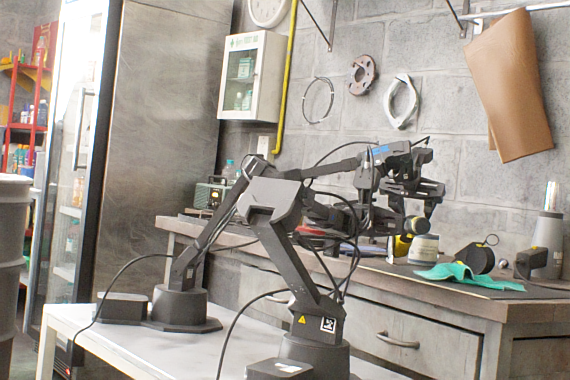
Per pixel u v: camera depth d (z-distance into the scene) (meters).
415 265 1.919
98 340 1.563
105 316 1.691
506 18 2.081
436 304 1.555
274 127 3.146
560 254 1.956
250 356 1.534
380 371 1.533
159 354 1.468
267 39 3.042
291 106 3.059
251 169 1.687
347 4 2.822
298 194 1.160
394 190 1.723
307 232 2.495
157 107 3.204
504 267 2.118
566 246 1.989
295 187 1.163
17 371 3.311
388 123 2.591
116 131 3.105
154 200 3.231
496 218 2.192
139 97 3.152
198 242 1.741
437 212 2.378
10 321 2.788
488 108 2.057
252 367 1.241
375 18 2.692
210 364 1.437
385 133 2.602
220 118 3.256
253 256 2.191
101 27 3.083
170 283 1.731
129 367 1.451
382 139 2.609
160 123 3.218
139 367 1.424
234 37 3.216
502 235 2.157
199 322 1.741
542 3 2.122
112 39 3.064
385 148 1.653
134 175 3.168
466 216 2.282
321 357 1.323
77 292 3.064
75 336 1.583
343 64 2.812
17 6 5.865
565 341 1.691
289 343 1.348
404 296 1.690
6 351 2.782
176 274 1.725
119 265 3.161
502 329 1.467
